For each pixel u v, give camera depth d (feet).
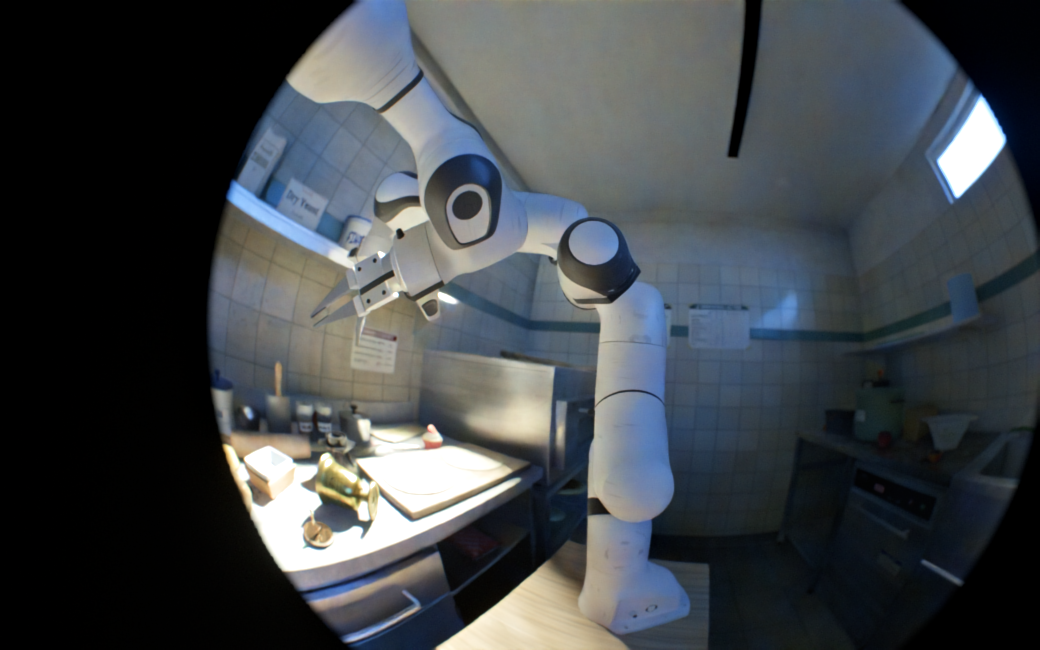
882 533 1.355
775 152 3.817
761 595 2.460
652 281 5.980
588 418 3.311
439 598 0.688
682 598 1.075
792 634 1.253
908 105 1.240
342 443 0.842
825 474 4.336
